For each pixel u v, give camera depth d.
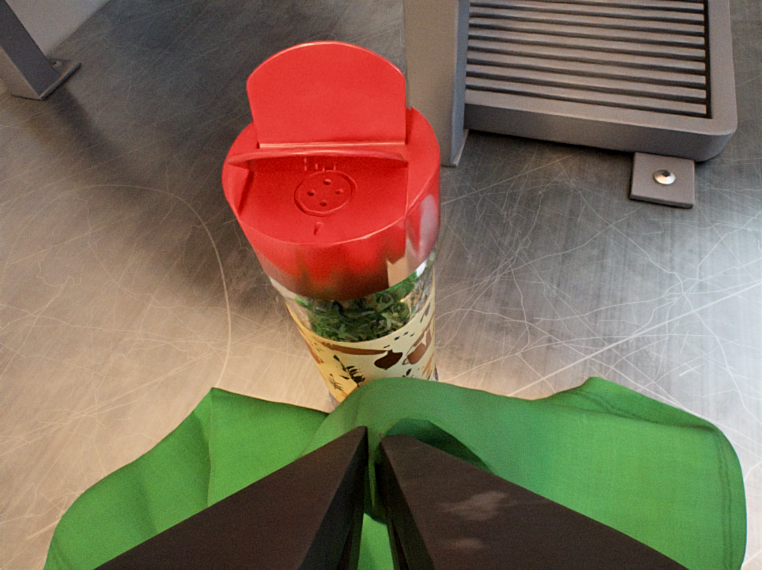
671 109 0.259
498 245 0.244
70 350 0.231
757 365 0.200
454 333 0.219
